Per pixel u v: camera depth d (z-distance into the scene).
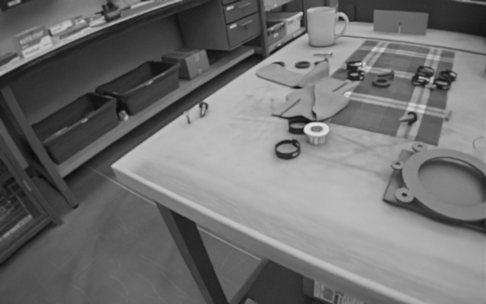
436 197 0.323
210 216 0.362
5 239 1.408
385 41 0.788
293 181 0.389
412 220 0.310
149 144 0.514
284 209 0.353
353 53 0.732
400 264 0.272
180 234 0.586
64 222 1.623
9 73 1.172
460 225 0.292
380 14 0.836
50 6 1.823
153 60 2.732
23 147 1.875
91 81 2.280
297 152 0.437
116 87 2.335
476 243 0.270
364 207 0.337
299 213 0.345
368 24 0.946
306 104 0.537
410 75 0.594
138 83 2.495
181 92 2.388
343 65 0.675
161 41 2.741
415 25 0.803
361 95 0.548
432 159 0.375
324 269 0.285
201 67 2.574
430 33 0.818
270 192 0.379
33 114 1.957
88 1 2.046
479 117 0.443
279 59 0.761
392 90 0.549
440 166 0.362
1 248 1.334
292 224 0.333
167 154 0.481
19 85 1.815
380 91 0.552
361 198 0.348
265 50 2.963
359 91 0.562
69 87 2.139
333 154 0.422
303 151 0.437
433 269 0.260
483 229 0.276
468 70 0.589
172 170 0.445
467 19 0.769
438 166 0.363
